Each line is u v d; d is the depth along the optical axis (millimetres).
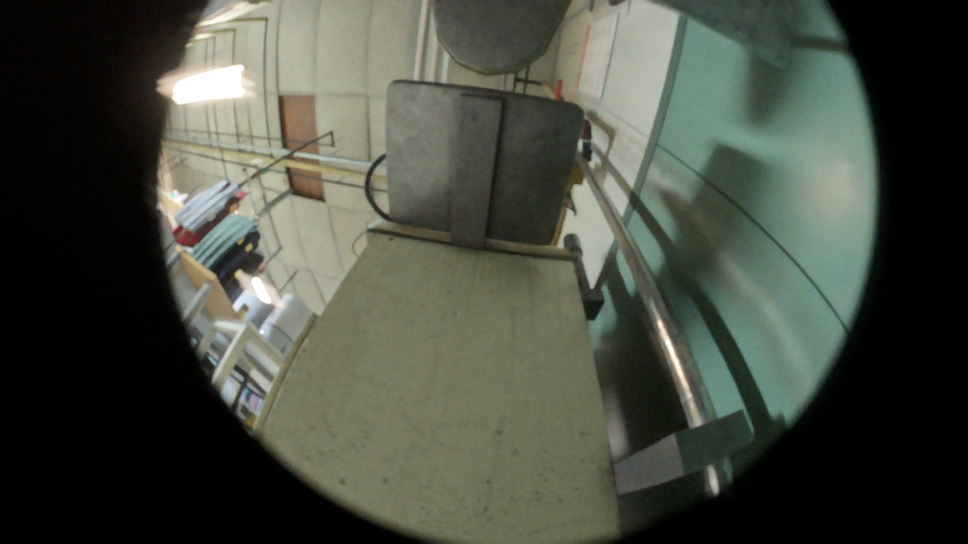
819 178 153
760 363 175
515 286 403
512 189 435
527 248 496
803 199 173
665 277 402
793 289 166
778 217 205
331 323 274
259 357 577
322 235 2833
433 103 376
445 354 282
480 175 407
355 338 268
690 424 157
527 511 130
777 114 212
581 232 899
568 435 211
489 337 315
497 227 466
